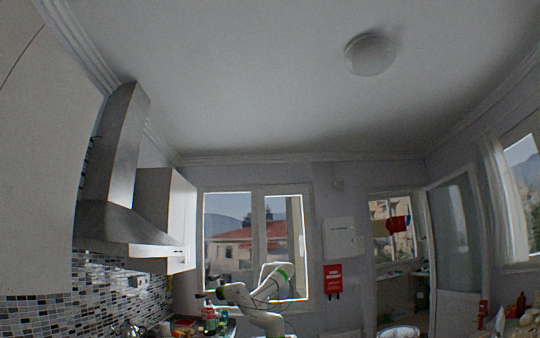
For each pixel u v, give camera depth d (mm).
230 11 788
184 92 1287
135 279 1213
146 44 888
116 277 1040
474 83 1075
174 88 1240
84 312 678
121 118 1019
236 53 1030
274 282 1315
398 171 2263
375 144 2113
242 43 970
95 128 982
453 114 1502
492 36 646
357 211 2108
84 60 792
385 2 696
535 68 588
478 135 1327
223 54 1029
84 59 790
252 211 2147
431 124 1696
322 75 1202
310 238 2029
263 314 1318
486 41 701
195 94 1318
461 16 628
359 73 1093
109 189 875
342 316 1726
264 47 1001
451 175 1662
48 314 448
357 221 2071
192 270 1900
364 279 1856
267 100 1427
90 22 662
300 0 743
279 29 896
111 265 1019
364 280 1852
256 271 1936
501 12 466
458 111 1448
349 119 1665
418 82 1186
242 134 1853
